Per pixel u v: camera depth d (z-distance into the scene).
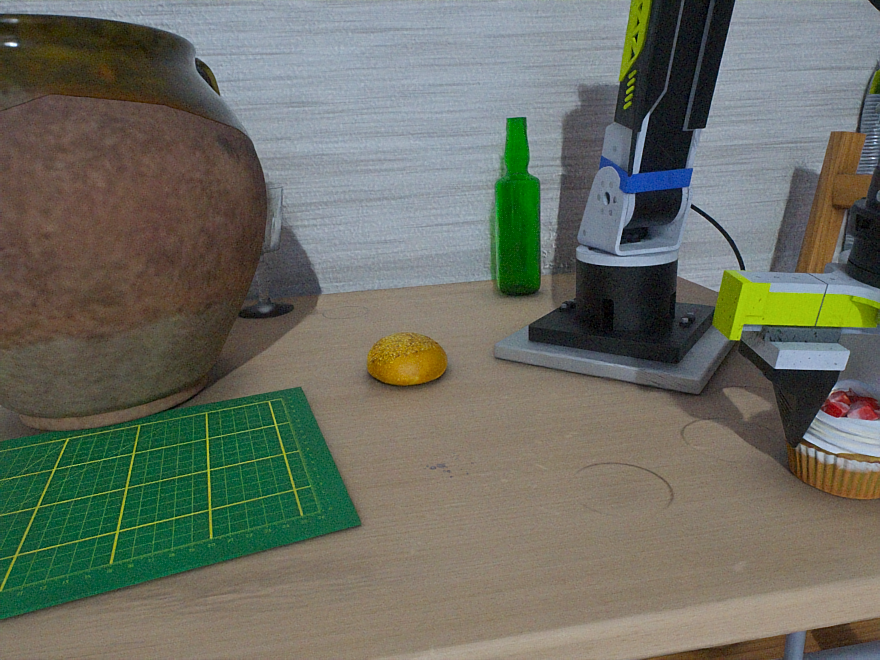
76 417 0.479
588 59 0.884
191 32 0.799
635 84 0.490
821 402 0.337
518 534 0.335
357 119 0.858
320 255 0.901
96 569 0.320
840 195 0.832
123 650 0.271
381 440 0.448
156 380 0.482
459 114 0.877
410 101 0.862
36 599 0.300
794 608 0.282
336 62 0.834
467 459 0.415
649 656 0.278
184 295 0.451
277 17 0.809
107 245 0.398
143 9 0.783
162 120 0.420
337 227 0.894
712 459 0.399
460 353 0.618
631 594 0.287
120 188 0.395
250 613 0.288
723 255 1.000
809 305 0.319
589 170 0.928
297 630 0.277
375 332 0.700
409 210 0.903
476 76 0.867
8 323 0.399
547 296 0.813
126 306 0.422
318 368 0.598
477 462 0.410
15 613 0.293
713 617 0.277
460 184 0.904
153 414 0.505
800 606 0.283
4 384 0.443
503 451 0.423
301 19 0.814
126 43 0.426
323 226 0.891
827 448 0.346
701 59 0.481
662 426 0.446
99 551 0.334
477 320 0.725
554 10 0.859
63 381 0.442
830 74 0.945
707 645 0.281
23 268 0.383
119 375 0.457
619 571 0.303
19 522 0.365
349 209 0.890
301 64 0.829
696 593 0.286
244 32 0.808
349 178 0.878
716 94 0.926
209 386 0.567
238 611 0.290
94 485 0.401
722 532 0.327
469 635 0.269
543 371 0.560
